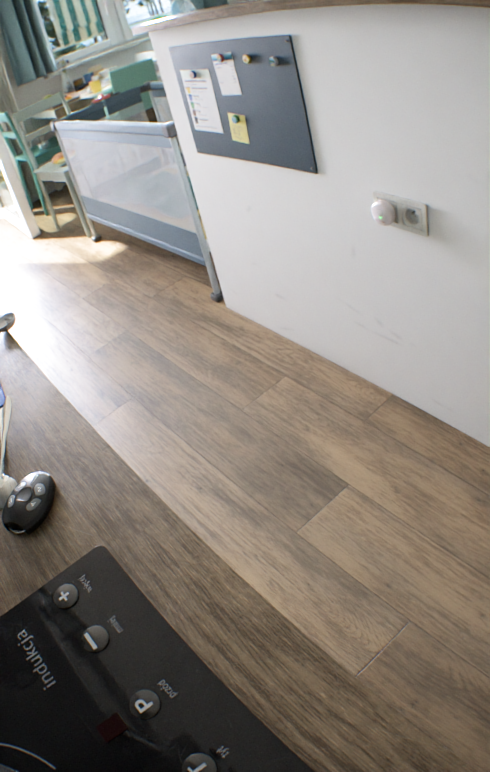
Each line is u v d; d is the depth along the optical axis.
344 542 1.310
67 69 3.636
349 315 1.606
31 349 2.323
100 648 0.287
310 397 1.722
